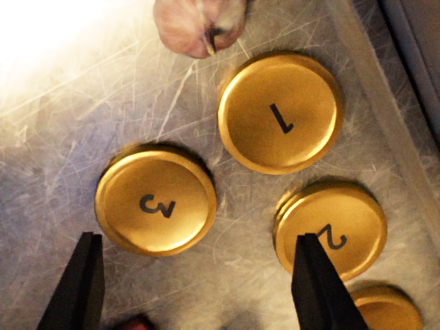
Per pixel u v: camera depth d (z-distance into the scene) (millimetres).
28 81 405
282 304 510
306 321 140
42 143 426
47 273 474
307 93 417
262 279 497
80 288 129
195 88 418
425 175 363
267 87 412
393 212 479
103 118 422
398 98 338
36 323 495
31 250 463
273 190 460
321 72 410
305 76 411
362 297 502
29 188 440
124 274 481
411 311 512
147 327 495
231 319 512
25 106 412
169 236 458
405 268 506
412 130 348
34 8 385
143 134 430
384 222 469
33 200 445
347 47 397
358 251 480
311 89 416
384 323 517
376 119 442
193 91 419
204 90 420
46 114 416
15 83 405
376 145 451
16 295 480
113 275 481
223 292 499
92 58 402
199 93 420
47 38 394
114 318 500
